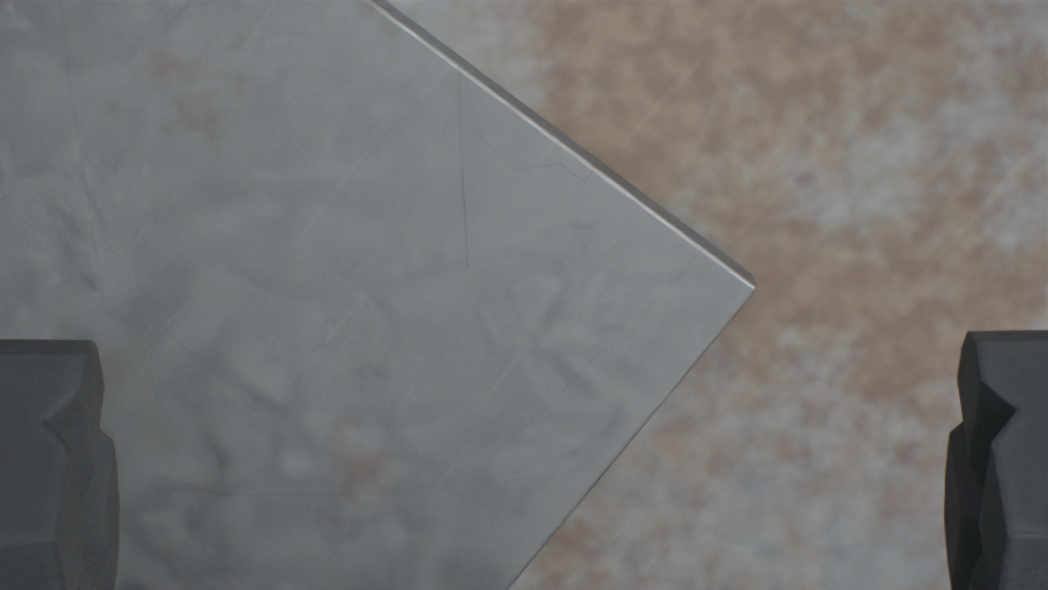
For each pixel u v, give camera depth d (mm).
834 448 326
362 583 326
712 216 318
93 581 168
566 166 312
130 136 312
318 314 317
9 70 310
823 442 325
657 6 312
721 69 314
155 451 322
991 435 160
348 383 319
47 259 316
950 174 316
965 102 314
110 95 311
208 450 322
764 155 316
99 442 169
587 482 322
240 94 310
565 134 316
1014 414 156
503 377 319
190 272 316
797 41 312
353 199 313
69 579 154
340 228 314
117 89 311
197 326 318
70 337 319
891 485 327
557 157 312
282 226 315
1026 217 317
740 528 329
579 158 312
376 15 308
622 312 316
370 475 322
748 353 323
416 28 310
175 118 311
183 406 321
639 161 317
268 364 319
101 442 169
